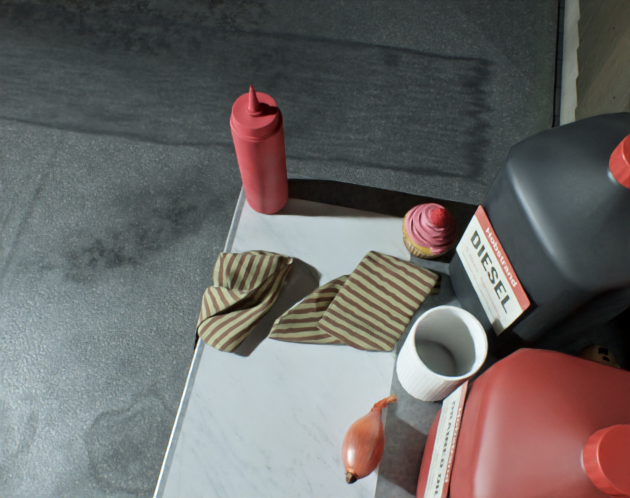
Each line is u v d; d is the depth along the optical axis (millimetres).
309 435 625
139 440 1404
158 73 1833
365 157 1723
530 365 408
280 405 636
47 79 1819
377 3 1959
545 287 472
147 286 1557
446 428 508
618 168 422
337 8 1948
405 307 677
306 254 706
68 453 1391
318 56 1868
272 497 600
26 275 1565
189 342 1499
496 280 549
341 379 648
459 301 667
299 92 1811
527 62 1869
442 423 535
